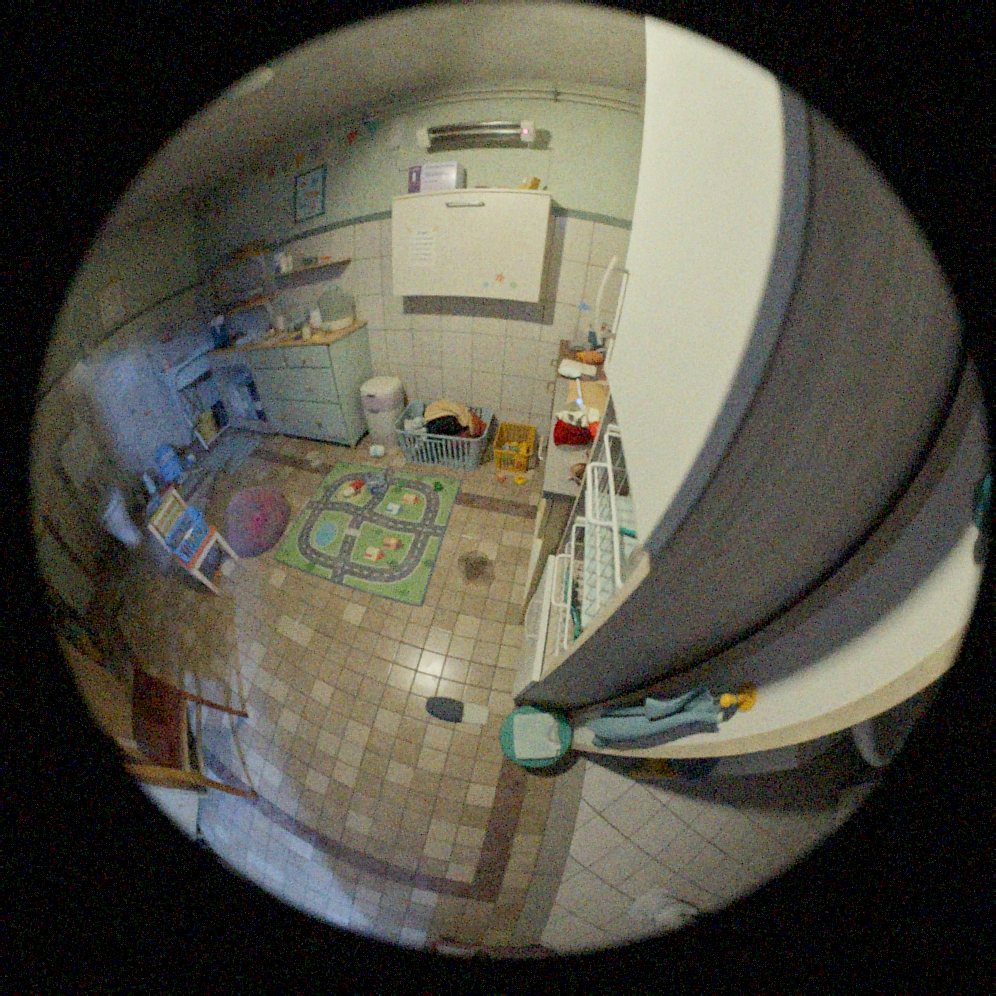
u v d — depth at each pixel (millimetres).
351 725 790
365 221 1215
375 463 1903
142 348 982
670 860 312
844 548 150
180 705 325
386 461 1924
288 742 641
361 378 1831
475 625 1205
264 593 1120
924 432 57
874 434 85
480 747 813
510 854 448
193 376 1511
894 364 54
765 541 163
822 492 124
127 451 1055
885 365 59
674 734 310
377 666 1005
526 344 1680
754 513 148
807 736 97
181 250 925
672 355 175
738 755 529
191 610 891
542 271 1266
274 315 1677
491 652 1120
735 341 99
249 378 1931
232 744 506
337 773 613
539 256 1169
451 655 1092
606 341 1572
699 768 532
